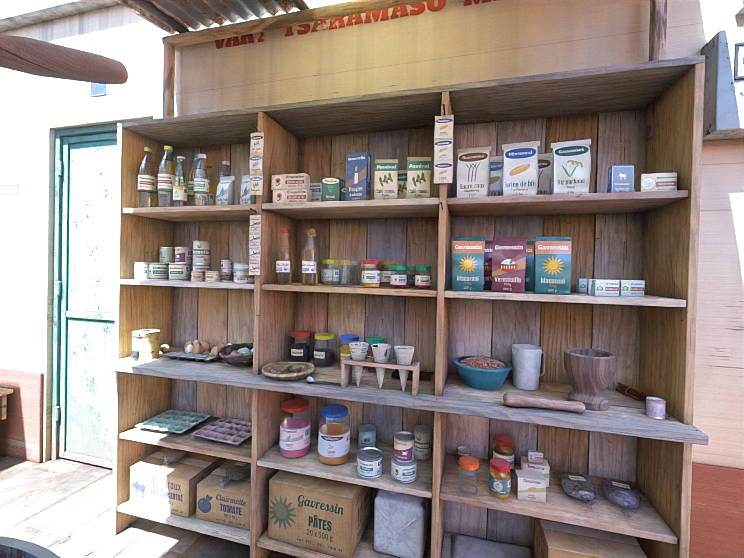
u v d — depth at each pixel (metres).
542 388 1.321
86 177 2.166
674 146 1.117
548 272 1.157
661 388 1.157
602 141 1.346
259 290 1.405
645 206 1.182
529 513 1.153
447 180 1.187
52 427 2.211
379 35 1.609
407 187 1.305
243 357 1.479
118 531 1.620
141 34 1.972
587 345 1.362
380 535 1.366
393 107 1.337
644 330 1.282
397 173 1.343
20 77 2.229
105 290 2.129
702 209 1.290
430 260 1.521
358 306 1.608
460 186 1.242
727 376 1.272
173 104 1.844
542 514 1.142
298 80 1.718
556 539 1.200
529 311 1.417
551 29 1.420
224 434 1.572
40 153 2.185
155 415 1.795
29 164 2.211
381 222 1.577
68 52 0.311
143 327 1.718
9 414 2.241
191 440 1.561
